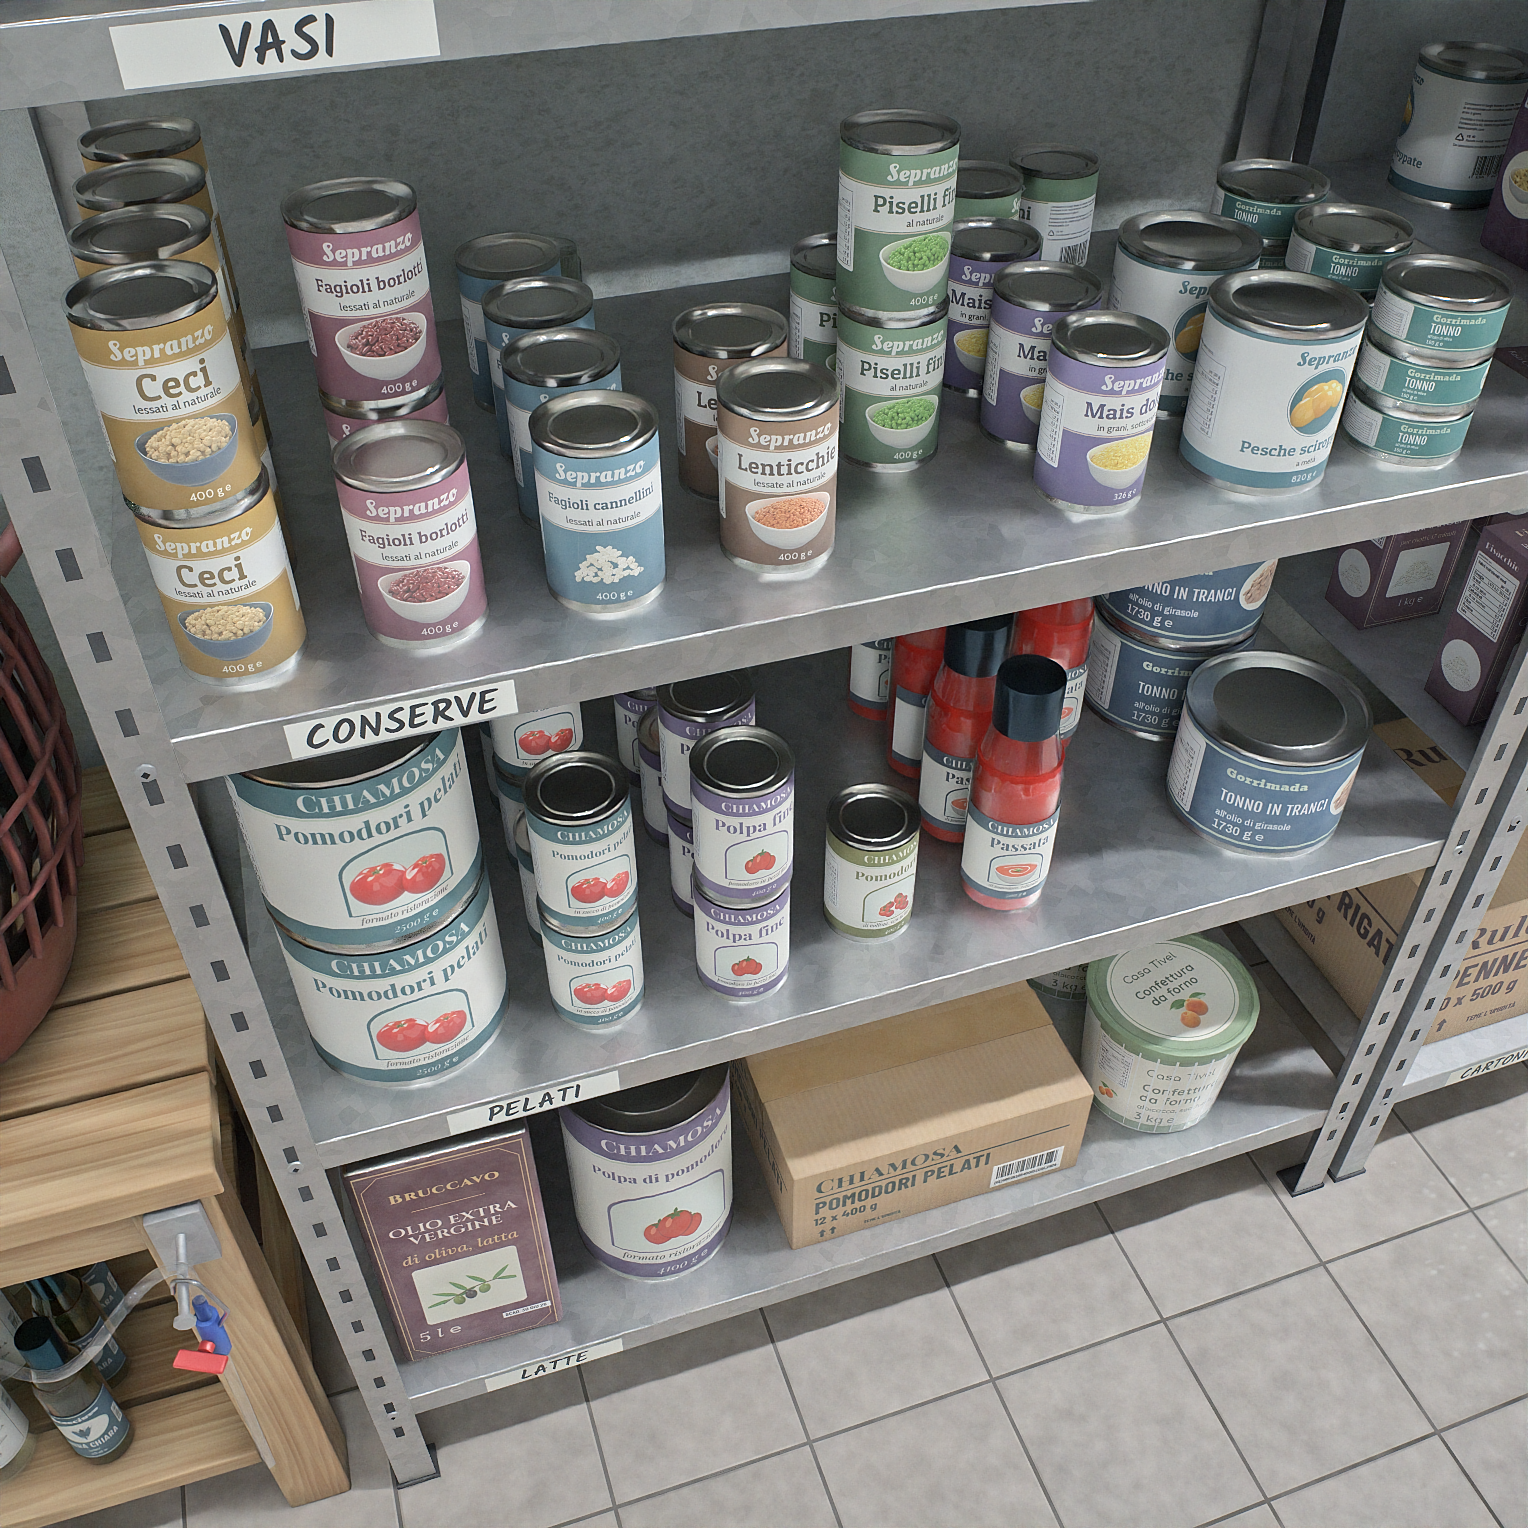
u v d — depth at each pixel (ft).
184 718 2.615
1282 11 4.112
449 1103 3.478
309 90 3.491
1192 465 3.253
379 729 2.696
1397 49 4.370
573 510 2.710
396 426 2.713
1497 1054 5.186
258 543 2.552
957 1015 4.820
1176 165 4.386
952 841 4.121
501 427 3.271
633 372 3.657
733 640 2.839
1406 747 5.368
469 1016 3.483
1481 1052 5.189
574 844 3.220
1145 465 3.123
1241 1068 5.149
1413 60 4.412
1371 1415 4.714
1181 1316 4.991
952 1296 5.058
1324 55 4.163
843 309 3.091
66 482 2.207
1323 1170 5.299
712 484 3.140
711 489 3.149
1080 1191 4.785
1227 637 4.243
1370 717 3.999
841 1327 4.974
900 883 3.745
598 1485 4.570
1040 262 3.275
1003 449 3.346
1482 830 4.248
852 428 3.236
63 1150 3.376
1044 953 3.850
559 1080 3.532
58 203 3.349
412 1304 4.120
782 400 2.788
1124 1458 4.621
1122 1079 4.803
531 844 3.318
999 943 3.858
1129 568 3.060
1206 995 4.779
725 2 2.083
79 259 2.453
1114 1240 5.217
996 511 3.139
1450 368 3.126
